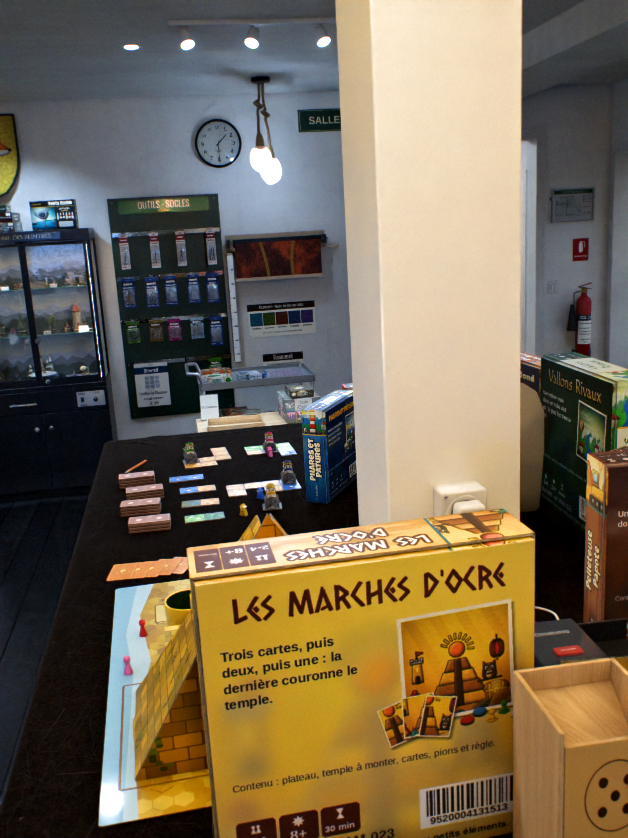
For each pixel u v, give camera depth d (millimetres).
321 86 5429
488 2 1018
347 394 1771
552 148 6010
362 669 682
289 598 655
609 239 6215
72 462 5460
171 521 1628
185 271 5720
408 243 1067
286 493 1760
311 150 5707
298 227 5808
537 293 6231
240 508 1681
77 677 1066
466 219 1074
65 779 865
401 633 682
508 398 1141
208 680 657
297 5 3424
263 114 5076
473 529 708
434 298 1090
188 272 5725
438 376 1115
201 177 5616
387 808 718
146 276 5652
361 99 1077
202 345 5855
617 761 603
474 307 1103
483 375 1127
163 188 5588
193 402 5934
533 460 1525
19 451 5382
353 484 1795
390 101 1024
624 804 613
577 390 1419
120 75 4678
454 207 1068
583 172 6092
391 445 1125
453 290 1092
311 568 655
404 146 1039
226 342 5881
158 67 4517
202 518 1629
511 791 740
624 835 619
